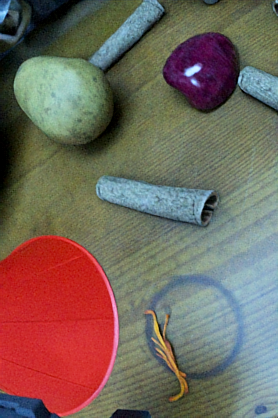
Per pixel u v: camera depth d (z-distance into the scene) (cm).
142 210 25.4
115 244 27.0
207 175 24.7
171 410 21.6
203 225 23.1
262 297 20.9
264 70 24.5
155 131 27.8
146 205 24.7
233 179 23.7
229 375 20.6
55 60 25.6
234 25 26.7
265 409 18.9
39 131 34.7
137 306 24.8
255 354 20.2
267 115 23.6
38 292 23.8
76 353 23.5
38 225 31.5
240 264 22.1
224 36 24.4
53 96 24.8
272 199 22.1
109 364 24.5
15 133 36.7
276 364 19.4
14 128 37.0
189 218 23.0
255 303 21.0
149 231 25.9
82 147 31.2
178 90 25.1
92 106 25.4
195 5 29.2
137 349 24.0
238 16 26.7
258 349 20.2
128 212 27.2
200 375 21.4
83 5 37.3
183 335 22.7
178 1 30.3
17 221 33.0
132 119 29.2
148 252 25.5
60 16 38.9
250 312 21.0
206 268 23.1
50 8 40.2
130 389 23.4
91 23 35.5
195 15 28.9
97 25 34.9
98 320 24.7
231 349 21.0
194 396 21.2
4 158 36.5
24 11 30.6
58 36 37.8
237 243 22.5
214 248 23.2
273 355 19.6
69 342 23.3
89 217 28.9
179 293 23.6
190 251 24.0
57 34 38.0
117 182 26.3
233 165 24.0
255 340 20.4
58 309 23.7
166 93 28.2
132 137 28.8
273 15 25.1
